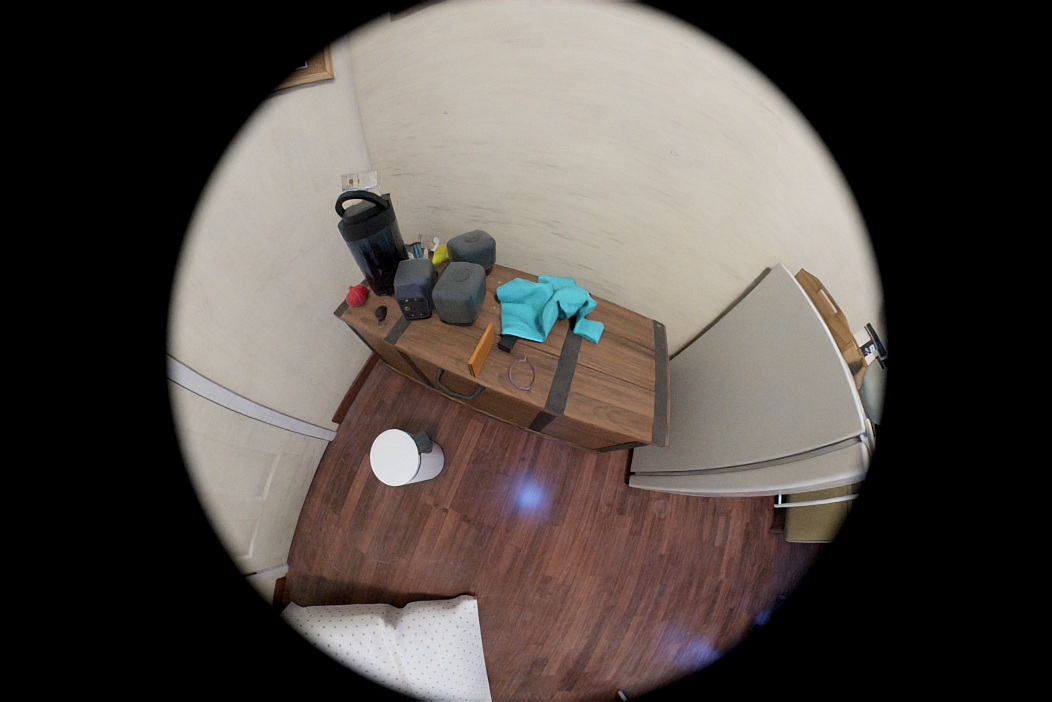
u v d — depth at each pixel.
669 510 0.647
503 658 0.257
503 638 0.324
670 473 0.500
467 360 0.448
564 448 0.788
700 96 0.121
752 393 0.306
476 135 0.338
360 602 0.291
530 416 0.563
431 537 0.542
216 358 0.154
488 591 0.450
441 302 0.395
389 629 0.187
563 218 0.481
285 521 0.326
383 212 0.348
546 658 0.263
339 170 0.338
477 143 0.356
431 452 0.595
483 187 0.464
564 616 0.397
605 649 0.275
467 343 0.471
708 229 0.335
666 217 0.368
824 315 0.152
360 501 0.551
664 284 0.518
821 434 0.108
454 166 0.421
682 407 0.568
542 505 0.662
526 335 0.464
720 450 0.346
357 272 0.612
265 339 0.311
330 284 0.510
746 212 0.247
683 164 0.253
